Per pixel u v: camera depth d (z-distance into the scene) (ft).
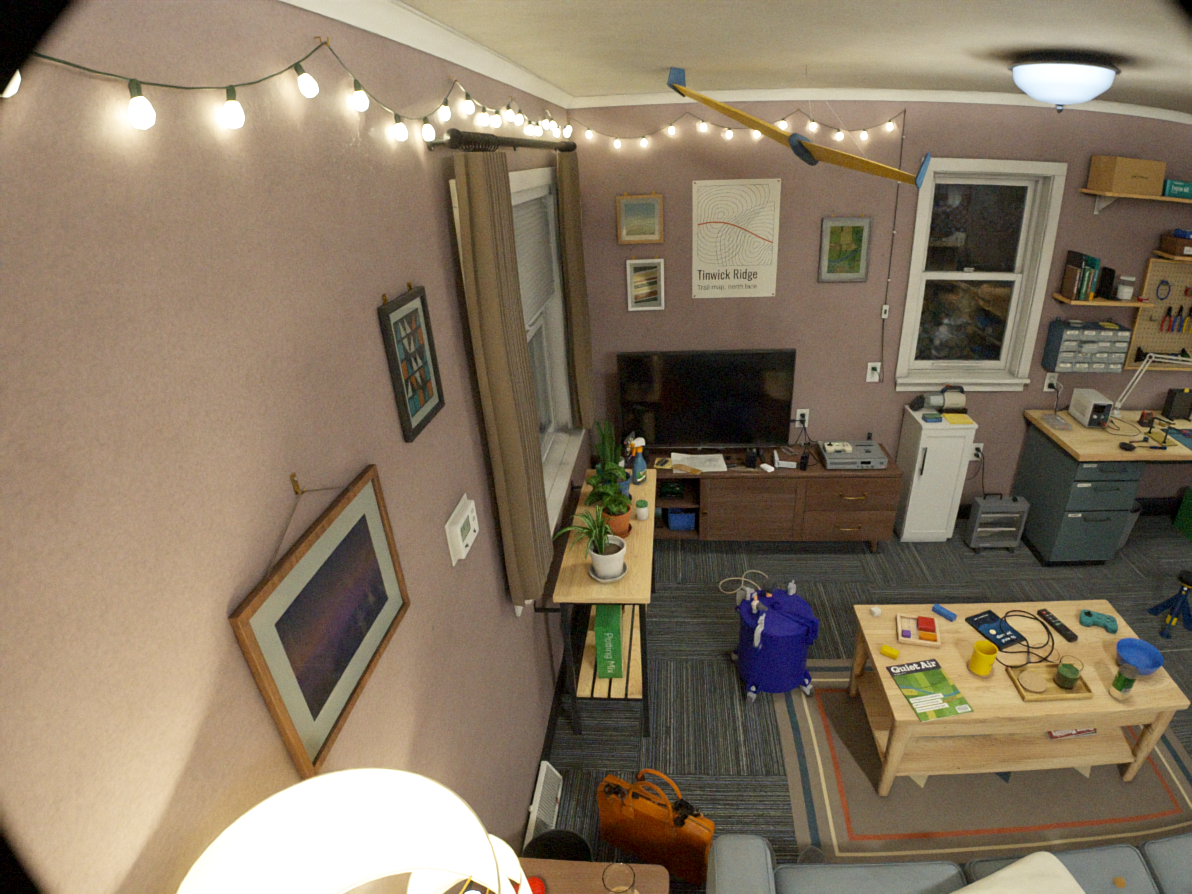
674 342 11.602
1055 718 6.447
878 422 12.030
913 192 10.126
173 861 1.886
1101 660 7.044
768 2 3.836
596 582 7.519
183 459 2.071
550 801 7.388
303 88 2.581
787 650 8.352
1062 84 5.165
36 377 1.490
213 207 2.182
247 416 2.425
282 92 2.556
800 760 7.896
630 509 8.282
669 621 10.433
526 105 7.169
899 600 10.622
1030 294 10.731
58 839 1.435
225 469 2.293
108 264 1.721
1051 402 11.568
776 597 8.845
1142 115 9.125
